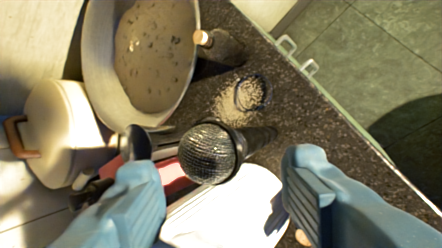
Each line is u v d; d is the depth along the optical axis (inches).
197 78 14.22
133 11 16.86
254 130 8.77
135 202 3.03
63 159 16.14
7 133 16.57
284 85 11.07
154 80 15.32
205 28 13.67
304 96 10.55
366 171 9.25
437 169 31.06
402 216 2.20
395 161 33.52
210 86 13.67
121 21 17.72
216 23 13.19
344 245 2.57
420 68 31.49
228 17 12.70
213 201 7.71
